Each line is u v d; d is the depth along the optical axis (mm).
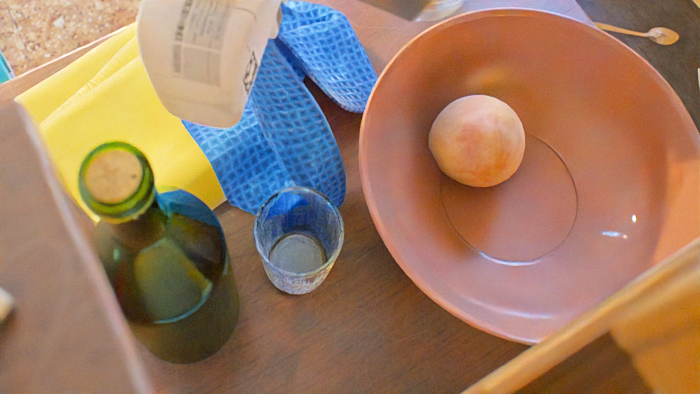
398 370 581
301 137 570
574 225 622
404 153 627
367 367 581
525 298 578
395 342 590
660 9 1192
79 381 186
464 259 600
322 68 659
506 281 591
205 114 402
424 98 642
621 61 617
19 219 204
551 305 571
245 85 413
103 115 665
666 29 1164
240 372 579
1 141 214
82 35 1675
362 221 632
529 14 627
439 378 579
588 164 638
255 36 416
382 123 603
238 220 631
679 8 1193
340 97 635
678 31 1175
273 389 574
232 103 389
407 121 633
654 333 144
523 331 523
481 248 612
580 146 643
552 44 638
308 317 597
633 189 613
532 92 656
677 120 591
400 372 580
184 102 398
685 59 1153
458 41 634
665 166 597
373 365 582
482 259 606
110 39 702
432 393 574
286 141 572
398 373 580
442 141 601
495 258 609
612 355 328
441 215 622
